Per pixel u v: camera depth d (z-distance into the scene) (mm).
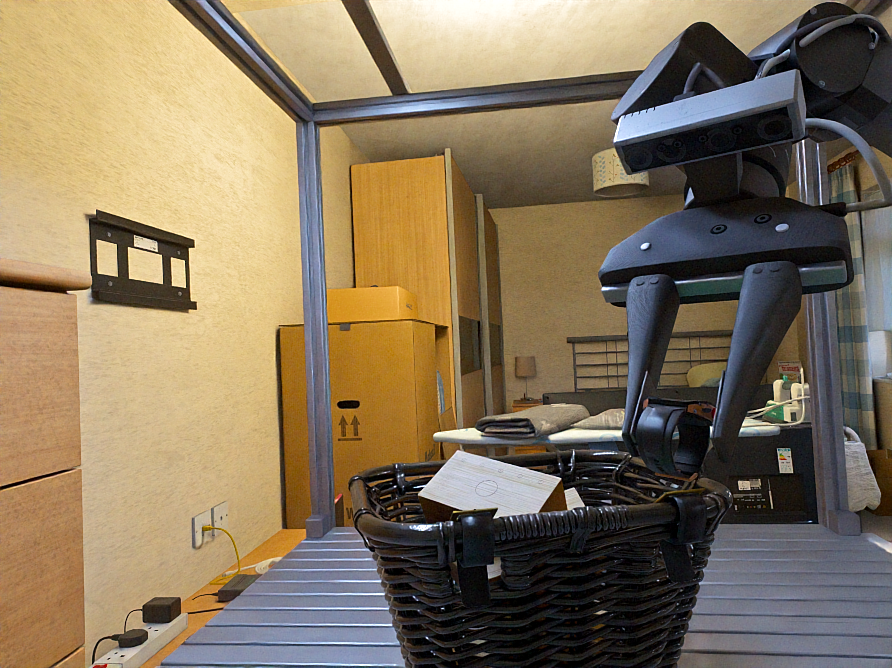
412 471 781
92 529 1436
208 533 1907
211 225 2035
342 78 2895
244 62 1079
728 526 1236
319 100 3133
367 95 3097
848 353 4226
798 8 2478
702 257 328
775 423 2134
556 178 4808
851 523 1153
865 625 804
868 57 392
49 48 1382
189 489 1833
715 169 343
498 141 3878
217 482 1993
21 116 1295
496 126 3613
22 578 716
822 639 771
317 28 2446
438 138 3772
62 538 776
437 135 3719
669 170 4738
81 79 1475
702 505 539
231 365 2121
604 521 523
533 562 529
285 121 2715
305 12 2330
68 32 1442
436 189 3526
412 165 3553
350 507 2417
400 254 3555
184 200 1883
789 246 305
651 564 549
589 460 819
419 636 544
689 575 558
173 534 1745
